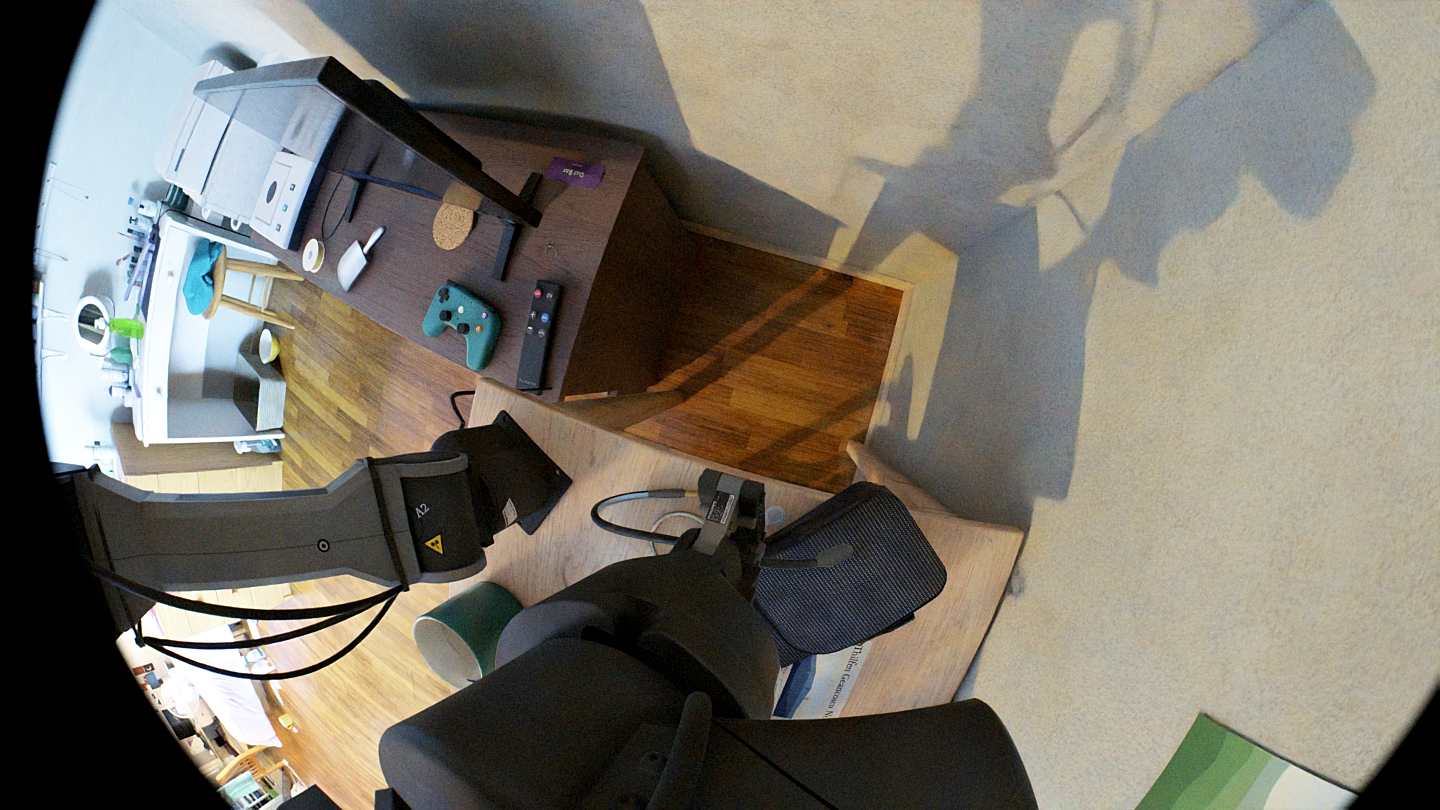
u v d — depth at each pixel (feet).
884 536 0.922
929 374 2.577
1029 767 0.567
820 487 3.423
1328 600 0.195
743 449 3.458
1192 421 0.670
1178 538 0.587
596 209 1.979
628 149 2.032
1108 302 1.098
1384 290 0.249
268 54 1.392
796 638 0.894
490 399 1.130
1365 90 0.246
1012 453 1.397
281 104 0.690
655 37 1.326
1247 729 0.185
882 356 3.608
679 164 2.437
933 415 2.300
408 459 0.665
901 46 1.113
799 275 3.698
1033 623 0.901
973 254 2.378
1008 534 1.108
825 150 1.861
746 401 3.521
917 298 3.357
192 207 1.617
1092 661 0.632
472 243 1.936
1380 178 0.248
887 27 1.054
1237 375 0.576
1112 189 1.169
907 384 2.966
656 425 3.466
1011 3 0.824
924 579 0.905
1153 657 0.485
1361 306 0.298
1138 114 0.971
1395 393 0.201
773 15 1.121
